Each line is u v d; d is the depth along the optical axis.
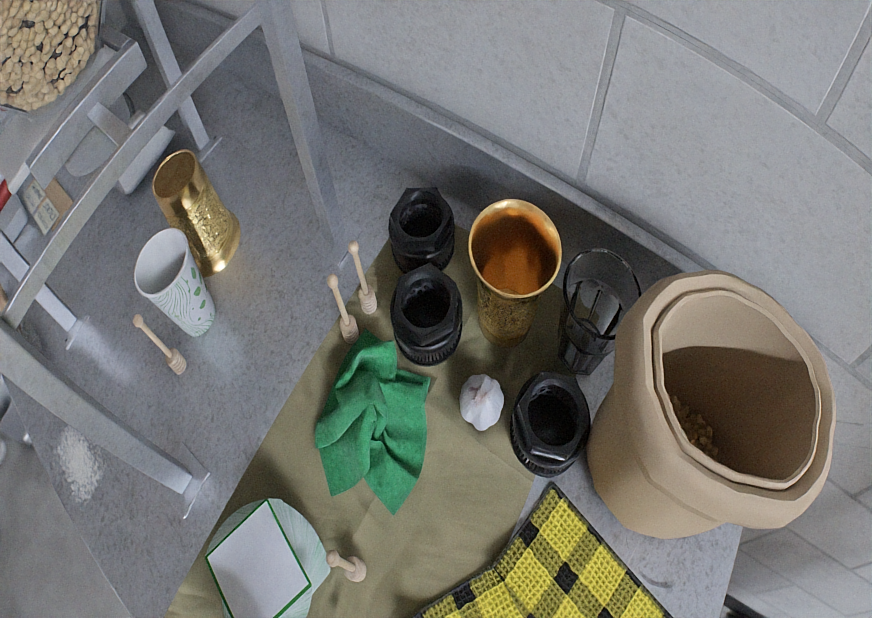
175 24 0.797
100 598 1.164
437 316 0.574
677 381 0.482
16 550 1.180
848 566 0.681
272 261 0.621
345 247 0.624
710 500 0.293
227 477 0.497
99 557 0.444
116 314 0.585
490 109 0.547
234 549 0.420
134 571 0.443
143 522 0.468
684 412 0.495
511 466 0.508
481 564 0.464
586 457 0.512
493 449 0.515
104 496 0.477
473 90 0.542
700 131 0.402
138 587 0.436
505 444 0.518
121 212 0.665
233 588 0.404
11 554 1.170
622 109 0.441
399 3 0.512
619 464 0.402
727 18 0.320
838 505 0.598
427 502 0.492
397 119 0.623
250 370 0.554
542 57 0.457
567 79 0.457
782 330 0.340
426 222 0.633
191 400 0.535
